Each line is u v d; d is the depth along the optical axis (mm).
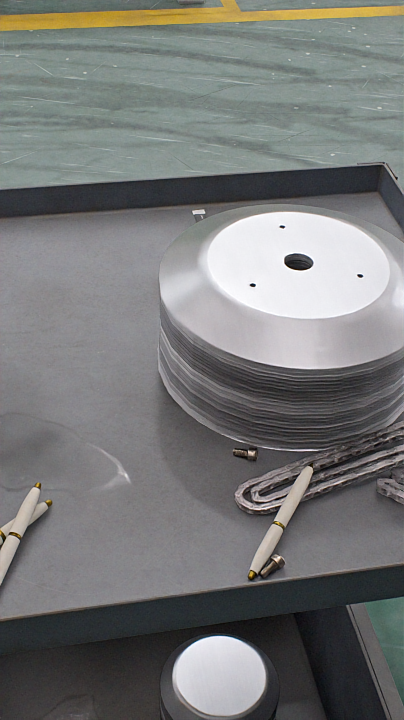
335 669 1204
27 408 808
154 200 1031
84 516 727
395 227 1030
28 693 1271
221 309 759
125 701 1269
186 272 796
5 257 962
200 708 1145
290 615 1375
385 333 754
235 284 776
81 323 892
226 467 769
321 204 1057
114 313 905
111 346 870
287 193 1057
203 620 660
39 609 666
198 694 1158
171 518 729
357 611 1131
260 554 696
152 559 701
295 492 727
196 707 1146
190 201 1040
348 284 782
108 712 1256
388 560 709
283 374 735
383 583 673
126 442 785
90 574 689
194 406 802
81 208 1020
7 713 1250
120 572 692
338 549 715
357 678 1121
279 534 708
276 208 869
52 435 787
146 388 832
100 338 878
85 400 818
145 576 690
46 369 845
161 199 1031
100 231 1002
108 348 868
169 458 774
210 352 755
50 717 1248
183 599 641
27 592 676
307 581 655
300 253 811
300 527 728
